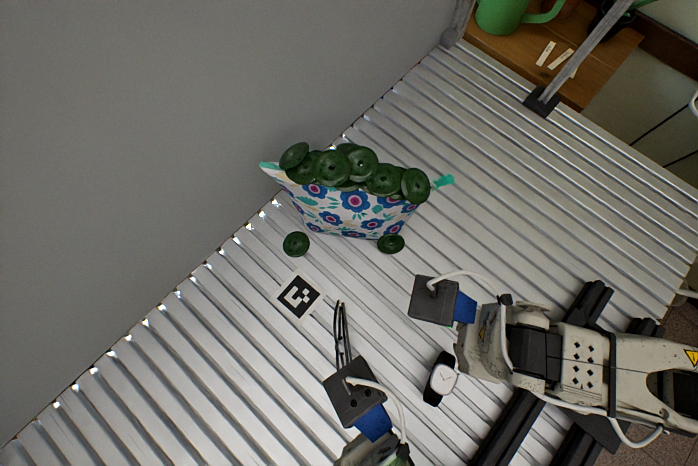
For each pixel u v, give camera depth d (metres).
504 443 0.408
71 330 0.371
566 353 0.201
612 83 0.928
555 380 0.199
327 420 0.444
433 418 0.442
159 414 0.437
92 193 0.276
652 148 0.982
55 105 0.213
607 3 0.741
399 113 0.602
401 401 0.449
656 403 0.201
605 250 0.526
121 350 0.459
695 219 0.557
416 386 0.455
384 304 0.489
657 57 0.799
